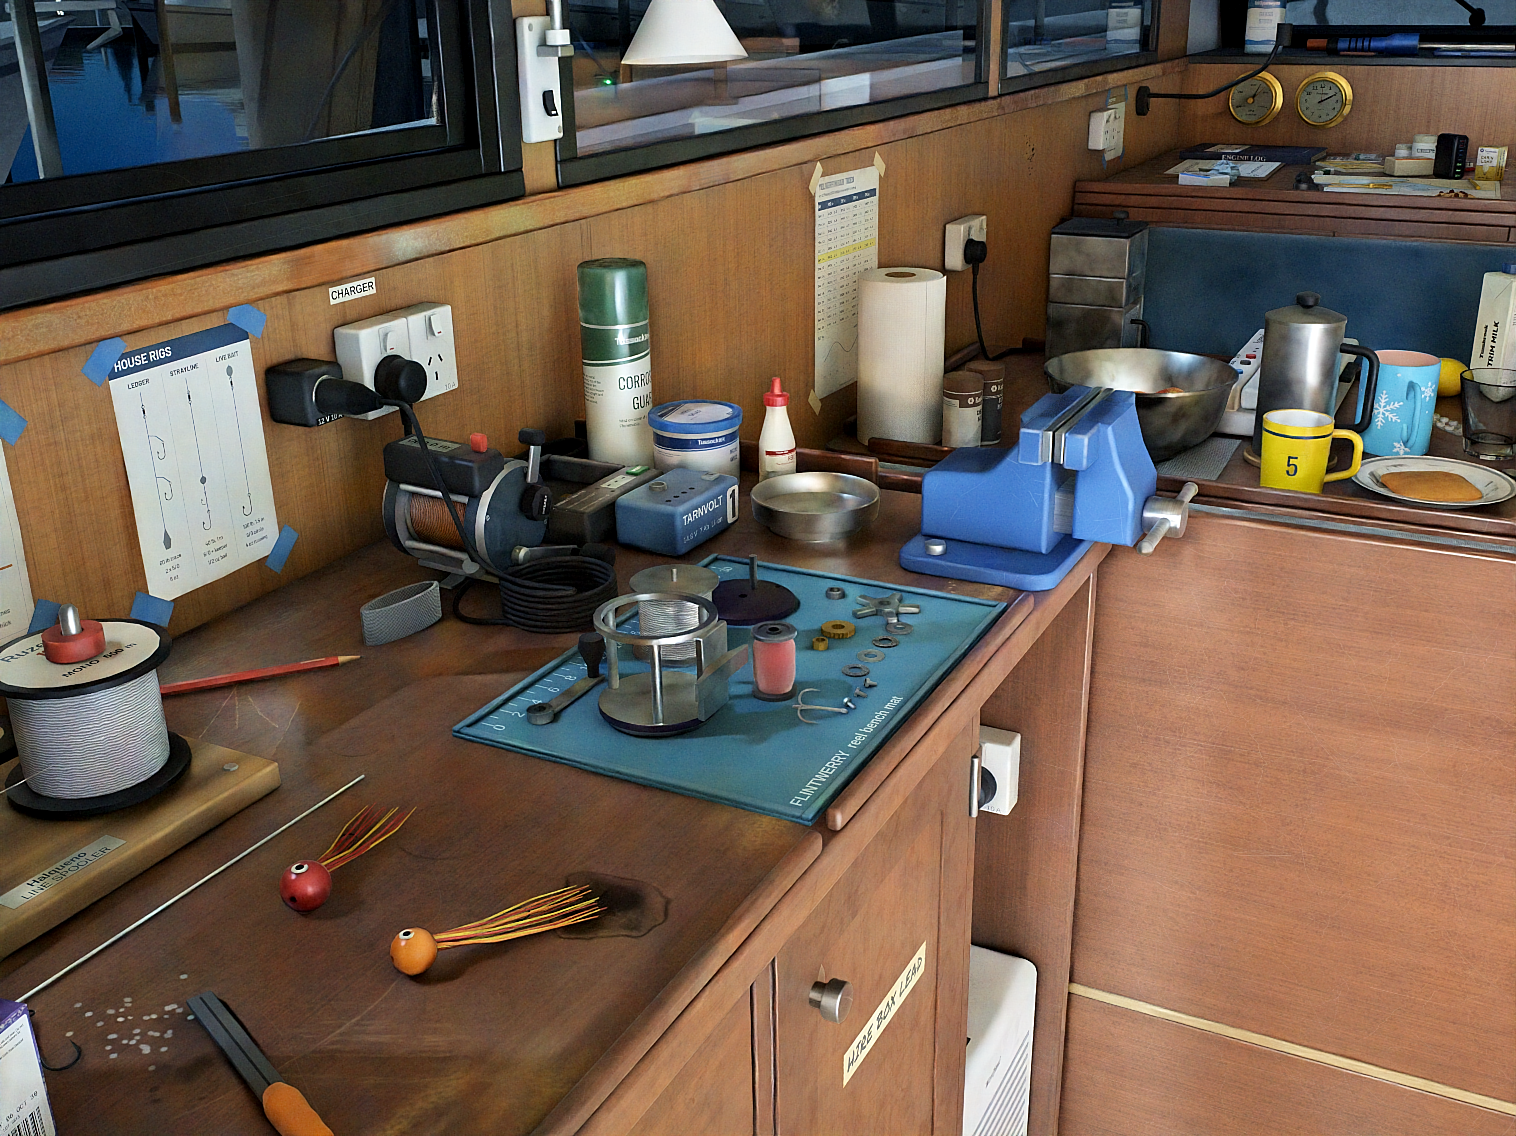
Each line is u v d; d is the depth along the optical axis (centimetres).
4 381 94.4
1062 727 136.4
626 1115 64.2
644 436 141.7
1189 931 144.0
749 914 73.4
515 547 113.9
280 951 73.2
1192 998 146.3
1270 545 127.9
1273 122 362.7
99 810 81.1
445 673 102.7
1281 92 359.0
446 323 127.8
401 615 107.8
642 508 122.0
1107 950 149.0
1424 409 192.2
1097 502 114.4
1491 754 125.1
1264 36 364.7
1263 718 133.4
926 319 195.5
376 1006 69.1
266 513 116.5
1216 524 129.5
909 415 199.4
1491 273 210.7
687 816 84.5
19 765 85.5
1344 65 351.4
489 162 134.0
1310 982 139.8
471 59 130.1
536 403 146.5
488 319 137.7
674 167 160.3
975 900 147.3
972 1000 139.5
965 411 194.6
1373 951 135.9
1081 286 227.8
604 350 137.6
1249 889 139.6
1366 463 186.4
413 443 114.3
